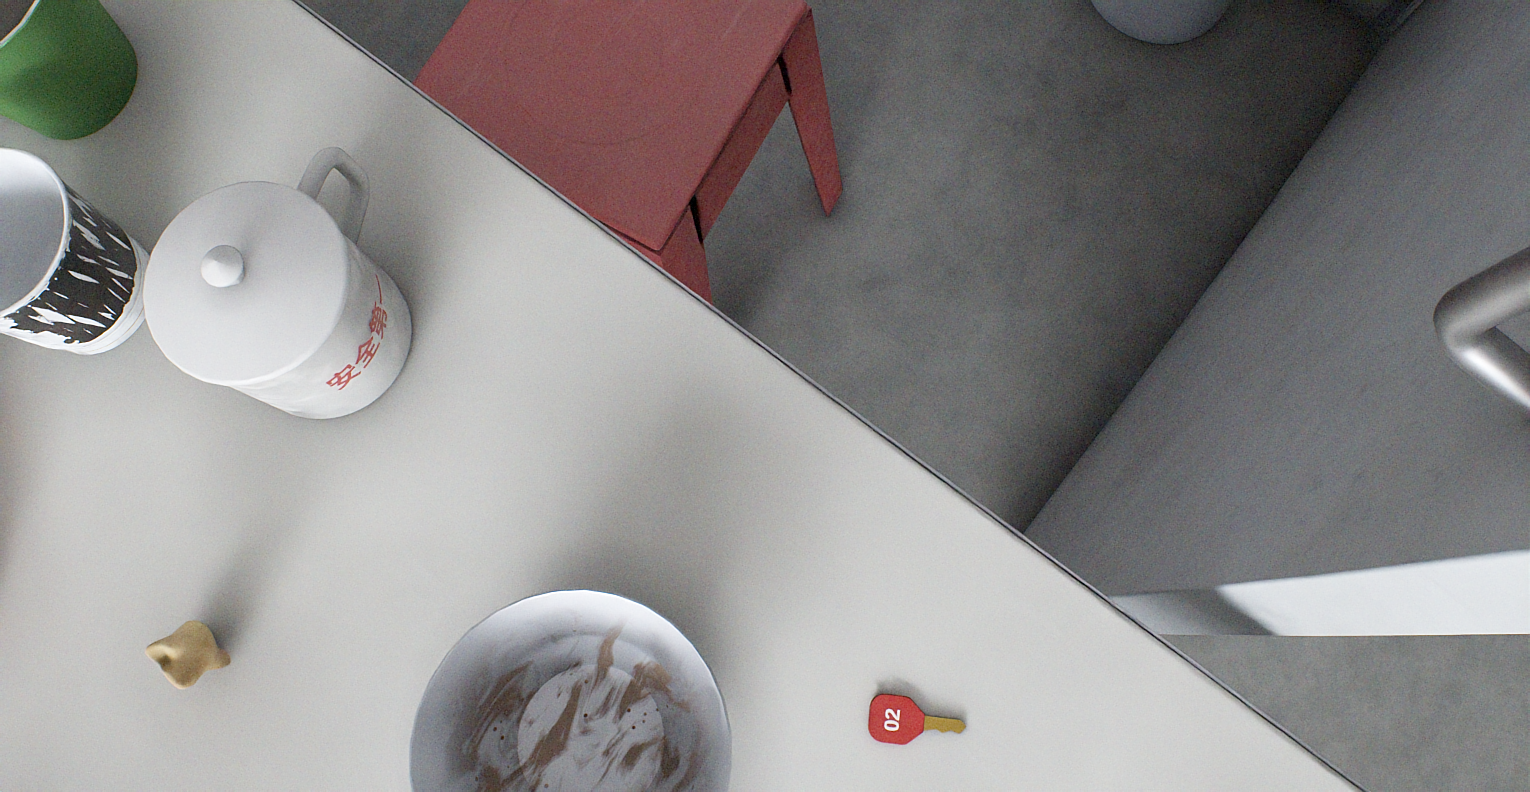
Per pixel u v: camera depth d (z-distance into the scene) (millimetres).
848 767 503
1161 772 503
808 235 1345
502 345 548
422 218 563
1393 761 1206
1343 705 1220
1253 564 515
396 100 578
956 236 1346
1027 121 1381
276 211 458
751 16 912
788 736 506
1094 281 1333
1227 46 1407
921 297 1328
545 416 539
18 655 511
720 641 515
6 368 543
